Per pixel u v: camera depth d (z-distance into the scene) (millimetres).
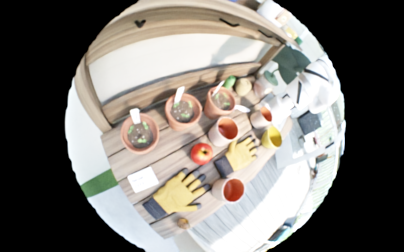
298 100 256
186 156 405
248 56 632
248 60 693
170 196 319
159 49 295
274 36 406
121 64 254
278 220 1237
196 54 416
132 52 243
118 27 107
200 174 397
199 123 470
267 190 1399
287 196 1471
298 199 1533
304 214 1066
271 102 635
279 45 519
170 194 322
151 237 719
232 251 842
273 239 892
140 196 299
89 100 181
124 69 277
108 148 314
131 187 299
